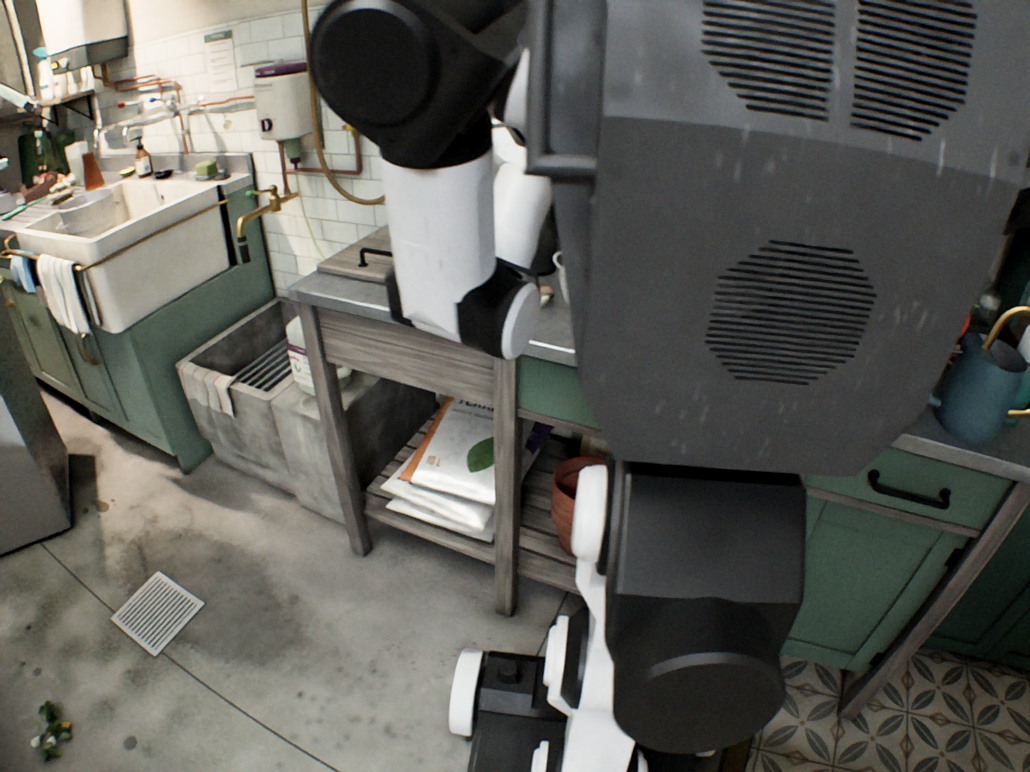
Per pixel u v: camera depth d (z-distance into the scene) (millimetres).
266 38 1589
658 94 212
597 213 247
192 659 1354
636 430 322
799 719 1198
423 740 1218
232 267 1955
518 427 1161
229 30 1625
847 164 210
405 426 1910
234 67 1694
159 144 2040
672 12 197
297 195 1847
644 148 225
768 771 1098
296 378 1622
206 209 1754
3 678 1195
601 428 326
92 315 1533
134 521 1752
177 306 1753
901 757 1059
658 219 244
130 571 1579
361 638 1449
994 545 790
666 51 205
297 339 1528
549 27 284
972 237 214
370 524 1784
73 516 1746
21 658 1257
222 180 1838
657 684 320
